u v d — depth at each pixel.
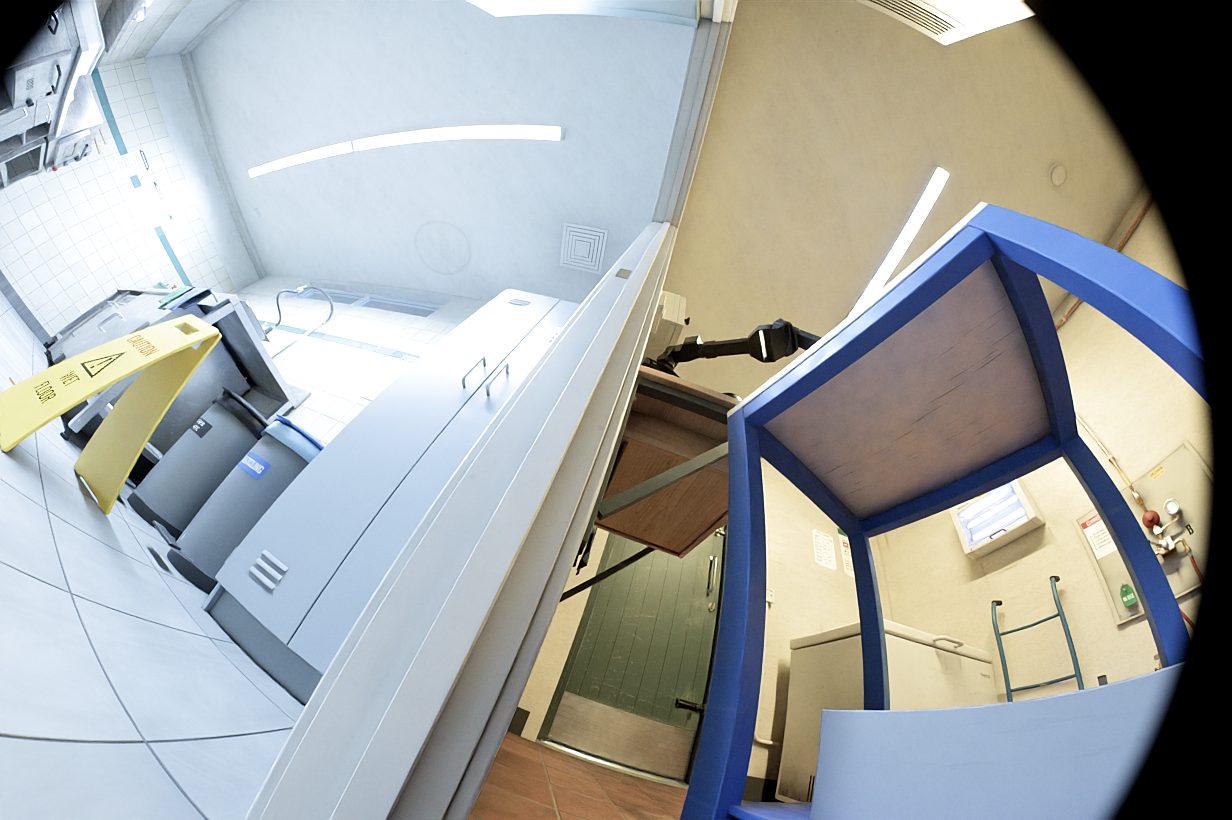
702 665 1.496
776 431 0.484
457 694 0.169
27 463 0.246
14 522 0.151
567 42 0.900
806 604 1.560
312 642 0.511
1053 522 0.587
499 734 0.161
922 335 0.262
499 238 1.928
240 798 0.169
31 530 0.179
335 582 0.591
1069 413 0.151
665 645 1.565
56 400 0.294
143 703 0.176
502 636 0.194
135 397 0.544
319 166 1.754
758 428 0.474
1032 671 0.484
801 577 1.670
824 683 0.995
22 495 0.193
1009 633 0.620
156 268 1.746
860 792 0.126
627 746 1.247
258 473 0.779
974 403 0.266
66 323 1.142
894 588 1.544
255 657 0.498
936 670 0.728
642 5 0.476
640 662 1.508
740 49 0.697
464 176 1.638
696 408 0.645
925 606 1.249
